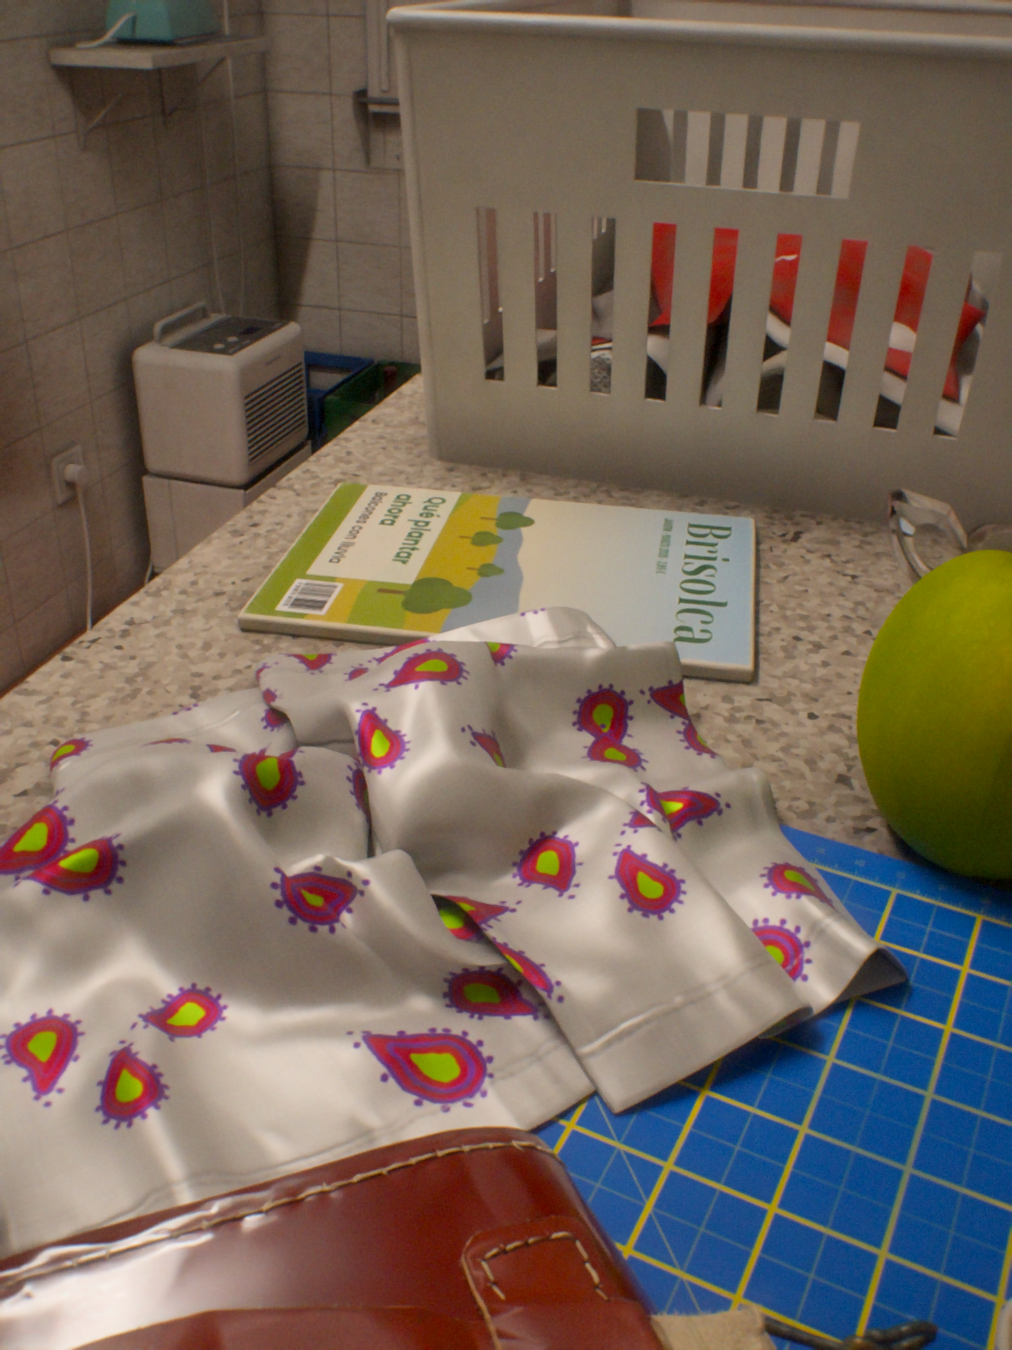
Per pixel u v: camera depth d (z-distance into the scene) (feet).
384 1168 0.795
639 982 1.085
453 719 1.280
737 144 3.228
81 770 1.360
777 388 2.177
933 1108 1.037
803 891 1.201
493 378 2.590
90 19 6.873
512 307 2.098
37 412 7.060
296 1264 0.737
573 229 1.999
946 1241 0.929
